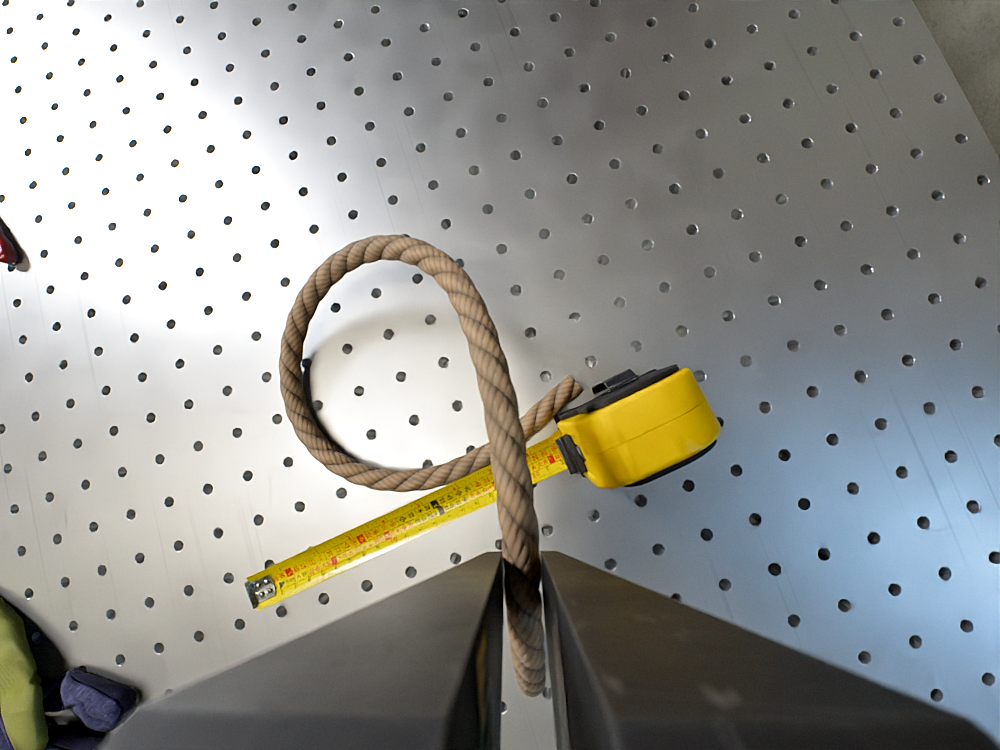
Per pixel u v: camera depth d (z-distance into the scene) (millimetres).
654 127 196
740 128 192
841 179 185
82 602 198
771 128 191
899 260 179
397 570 185
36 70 234
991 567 164
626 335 187
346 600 186
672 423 123
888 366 175
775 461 176
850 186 184
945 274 177
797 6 196
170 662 191
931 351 174
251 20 223
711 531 176
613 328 188
